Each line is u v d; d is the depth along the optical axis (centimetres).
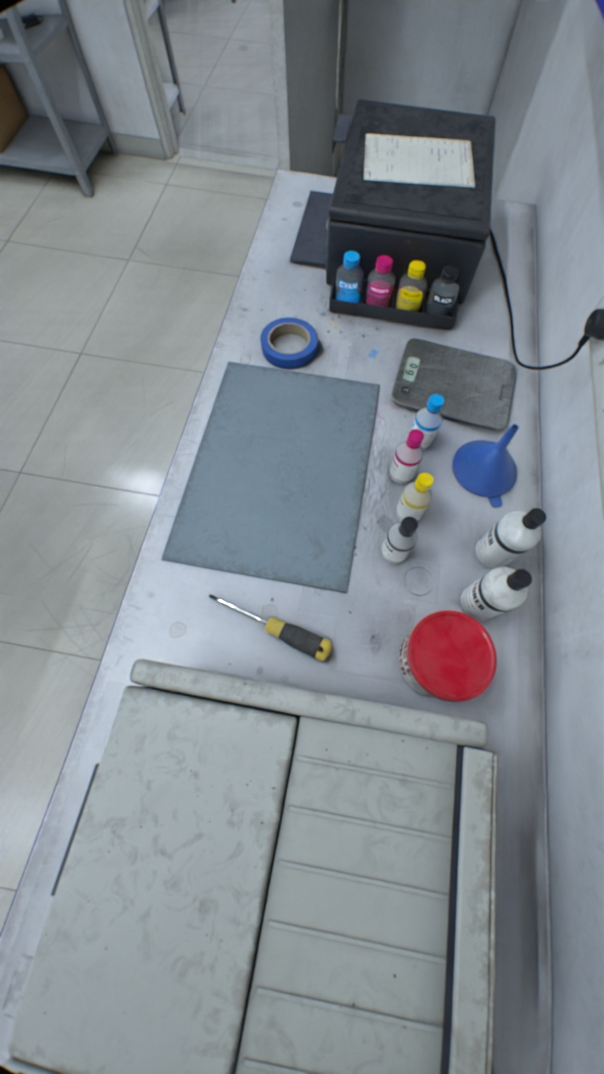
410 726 39.9
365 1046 32.4
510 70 158.4
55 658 132.9
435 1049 32.4
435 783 38.8
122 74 199.4
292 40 125.5
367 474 73.3
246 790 37.7
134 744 38.8
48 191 217.0
